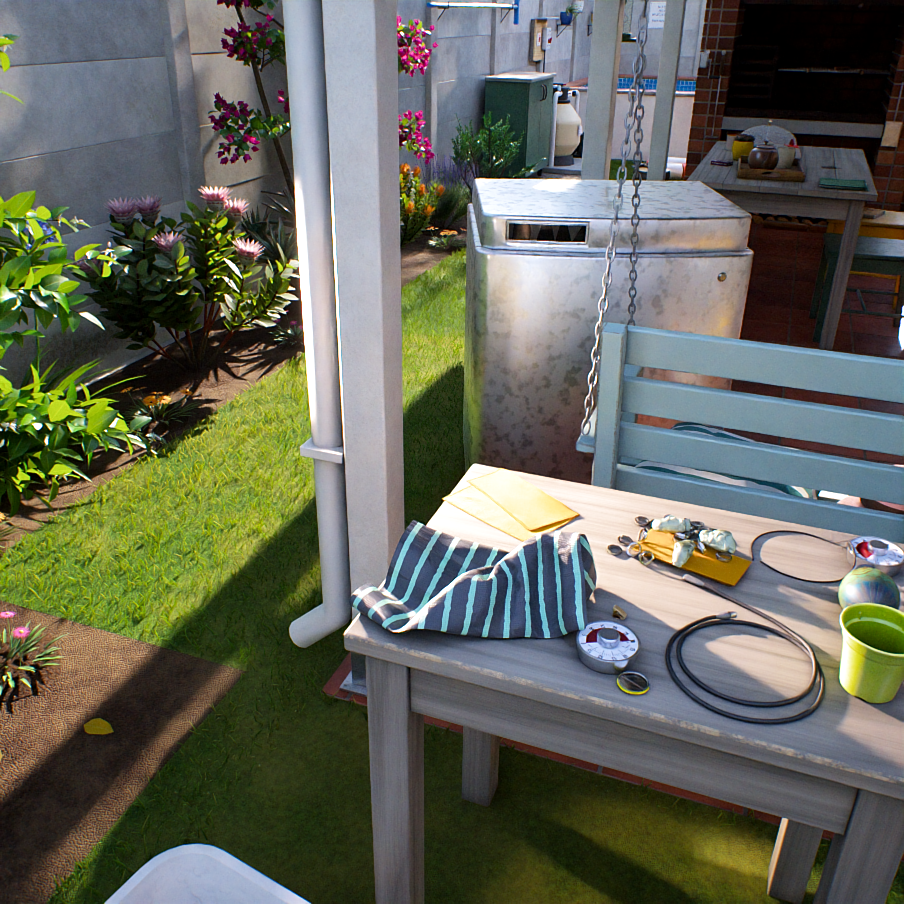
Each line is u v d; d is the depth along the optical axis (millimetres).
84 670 2108
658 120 4837
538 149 7993
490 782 1733
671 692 1012
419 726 1210
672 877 1627
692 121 6290
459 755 1885
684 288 2297
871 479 1545
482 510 1370
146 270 3350
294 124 1538
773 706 992
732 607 1158
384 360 1669
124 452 3131
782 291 5055
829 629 1120
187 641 2198
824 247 4436
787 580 1215
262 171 4677
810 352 1451
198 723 1958
